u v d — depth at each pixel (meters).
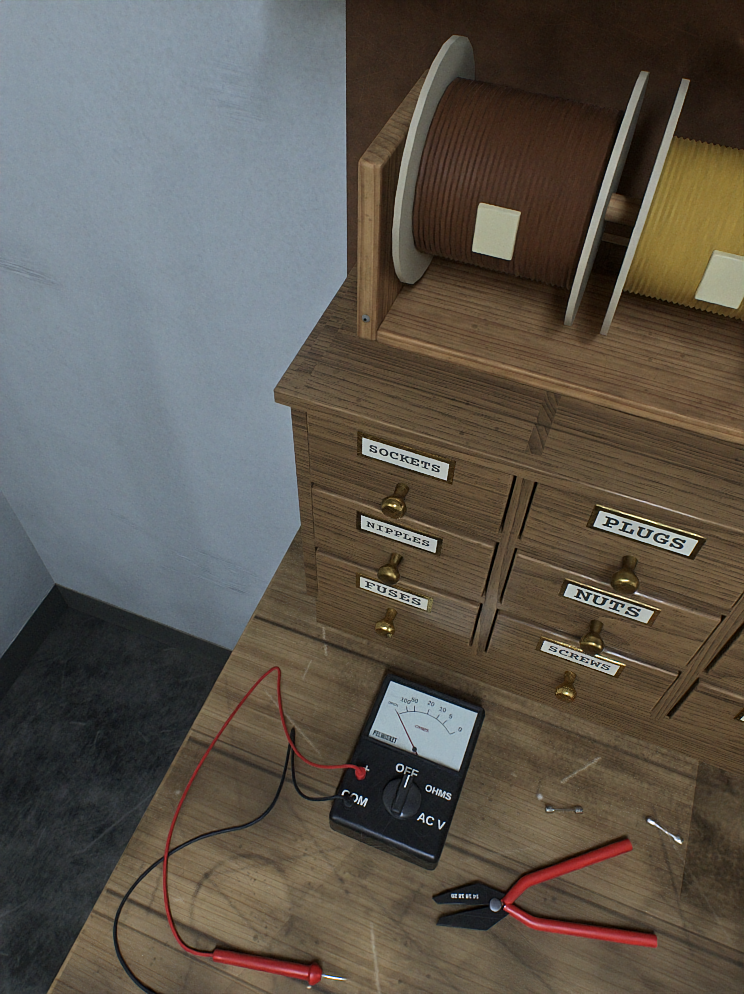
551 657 0.652
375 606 0.698
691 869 0.664
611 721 0.723
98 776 1.584
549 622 0.621
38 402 1.184
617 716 0.711
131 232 0.847
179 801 0.688
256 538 1.252
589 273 0.520
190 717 1.661
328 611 0.766
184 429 1.095
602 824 0.684
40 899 1.450
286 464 1.067
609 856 0.662
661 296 0.467
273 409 0.987
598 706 0.711
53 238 0.900
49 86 0.743
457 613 0.655
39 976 1.377
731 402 0.499
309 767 0.708
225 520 1.245
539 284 0.566
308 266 0.792
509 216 0.441
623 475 0.478
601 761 0.717
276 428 1.015
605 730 0.734
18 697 1.679
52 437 1.249
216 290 0.866
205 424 1.067
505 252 0.459
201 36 0.650
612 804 0.694
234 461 1.109
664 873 0.661
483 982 0.612
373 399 0.511
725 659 0.565
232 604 1.476
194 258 0.842
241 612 1.489
